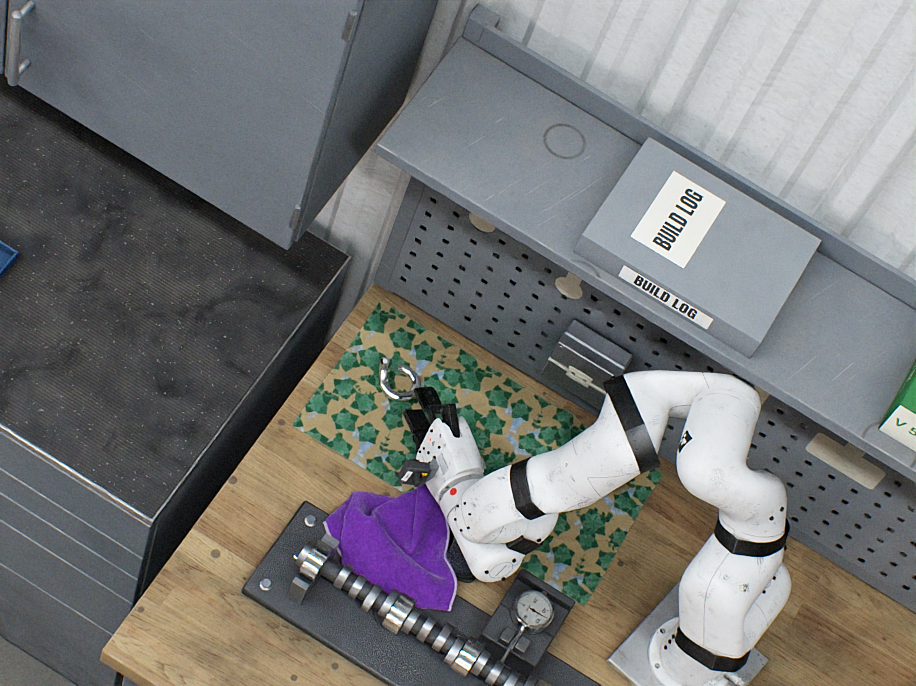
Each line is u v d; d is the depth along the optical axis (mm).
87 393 3176
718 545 2797
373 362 3298
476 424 3284
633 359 3143
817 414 2640
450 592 3115
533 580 3090
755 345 2624
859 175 2657
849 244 2715
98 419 3160
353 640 3063
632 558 3232
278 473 3179
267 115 2652
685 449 2688
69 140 3373
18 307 3219
